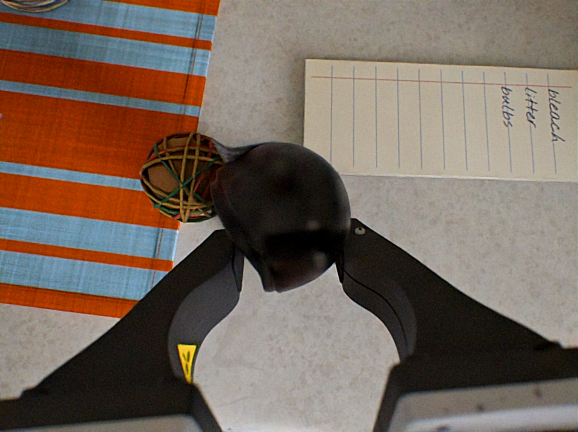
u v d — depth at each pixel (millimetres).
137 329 81
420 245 185
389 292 94
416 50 202
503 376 56
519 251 186
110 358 74
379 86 191
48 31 194
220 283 100
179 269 100
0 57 191
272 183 79
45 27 194
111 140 186
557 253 187
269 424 171
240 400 172
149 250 178
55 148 184
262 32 201
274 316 178
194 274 98
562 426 58
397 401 57
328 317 179
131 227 180
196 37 196
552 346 62
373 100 190
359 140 186
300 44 200
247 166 87
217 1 200
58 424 54
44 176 182
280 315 178
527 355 59
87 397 57
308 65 192
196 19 198
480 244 186
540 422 55
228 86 195
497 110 191
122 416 54
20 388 170
